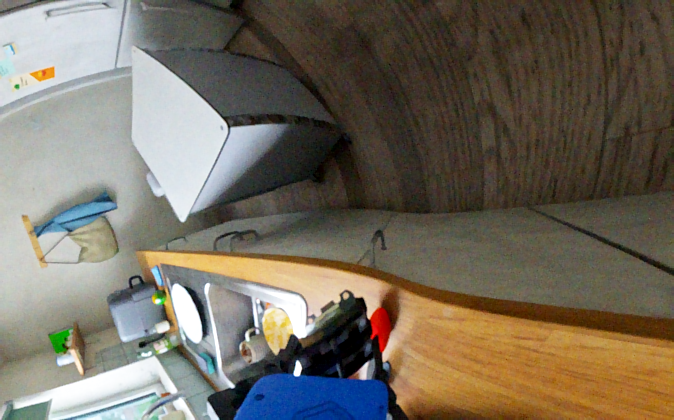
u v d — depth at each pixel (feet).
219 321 2.324
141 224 6.246
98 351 5.572
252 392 0.309
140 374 4.454
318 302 0.801
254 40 1.211
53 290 6.792
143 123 2.254
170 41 2.121
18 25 1.547
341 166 1.351
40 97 5.604
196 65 1.295
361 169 0.865
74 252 6.545
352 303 0.306
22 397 4.764
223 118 1.109
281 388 0.271
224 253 1.784
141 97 1.951
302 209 2.737
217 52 1.293
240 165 1.656
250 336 2.295
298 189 2.640
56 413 4.734
